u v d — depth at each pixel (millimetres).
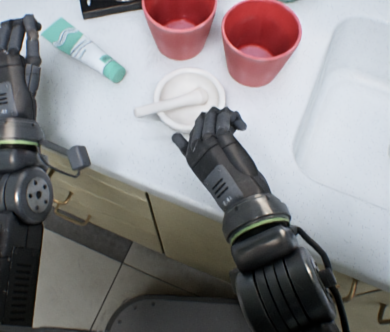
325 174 759
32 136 507
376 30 742
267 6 627
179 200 612
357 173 763
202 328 1109
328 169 763
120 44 705
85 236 1448
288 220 408
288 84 676
